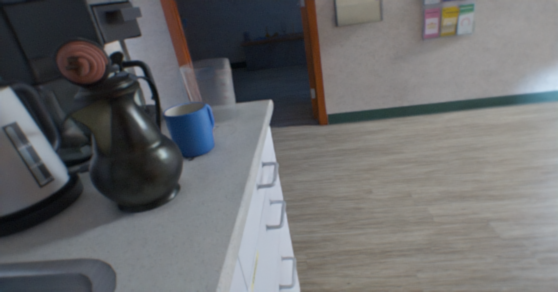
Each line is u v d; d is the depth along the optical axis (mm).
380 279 1422
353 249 1598
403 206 1837
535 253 1437
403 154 2351
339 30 2655
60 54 430
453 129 2597
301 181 2208
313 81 2896
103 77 455
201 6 5394
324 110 2946
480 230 1600
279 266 894
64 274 423
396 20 2601
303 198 2030
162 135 533
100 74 447
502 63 2705
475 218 1678
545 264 1381
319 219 1832
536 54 2660
